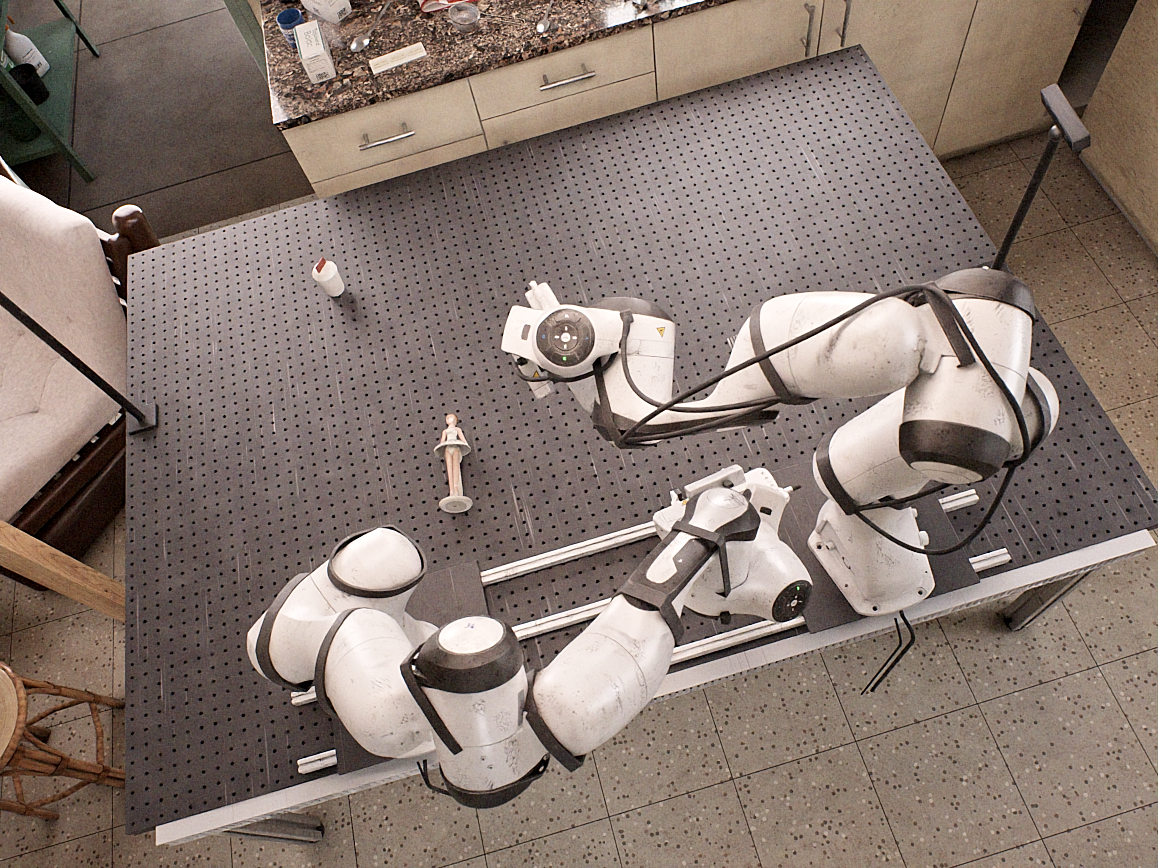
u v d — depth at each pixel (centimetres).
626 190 193.4
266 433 174.4
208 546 163.9
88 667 230.9
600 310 104.5
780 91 202.2
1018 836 185.6
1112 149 246.2
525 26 197.8
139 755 146.4
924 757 195.3
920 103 243.8
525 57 195.1
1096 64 272.9
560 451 164.2
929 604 142.4
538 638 147.6
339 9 205.4
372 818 203.8
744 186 189.7
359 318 185.5
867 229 180.0
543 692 90.8
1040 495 148.4
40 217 210.2
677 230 186.1
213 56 350.5
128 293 197.5
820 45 217.1
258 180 312.2
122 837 208.7
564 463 162.8
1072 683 198.7
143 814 141.7
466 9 203.5
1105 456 150.3
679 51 207.7
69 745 221.3
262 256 197.7
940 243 176.0
